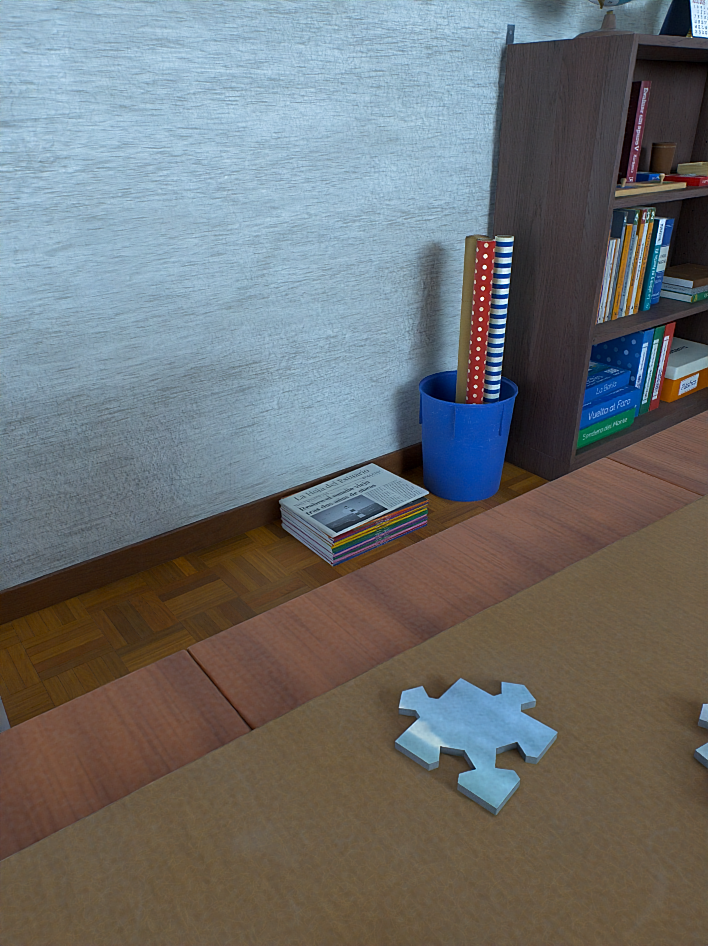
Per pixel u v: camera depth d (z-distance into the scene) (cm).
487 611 19.1
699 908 12.0
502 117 165.4
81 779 14.9
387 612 19.7
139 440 141.3
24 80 107.6
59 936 11.7
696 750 14.7
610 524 23.8
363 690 16.6
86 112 114.3
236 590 145.7
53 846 13.1
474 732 15.2
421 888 12.4
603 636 18.2
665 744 15.1
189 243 132.8
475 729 15.2
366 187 152.3
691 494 25.5
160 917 12.0
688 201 219.4
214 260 137.1
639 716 15.8
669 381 209.2
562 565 21.7
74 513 138.5
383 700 16.3
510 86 161.3
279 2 126.7
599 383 182.0
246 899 12.2
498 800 13.7
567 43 147.5
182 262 133.3
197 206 131.2
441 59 152.1
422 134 156.2
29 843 13.6
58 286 121.4
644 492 25.7
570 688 16.6
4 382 121.7
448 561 21.9
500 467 177.2
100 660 127.6
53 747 15.7
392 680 16.8
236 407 152.5
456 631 18.4
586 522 23.9
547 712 15.9
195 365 142.9
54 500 135.0
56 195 116.1
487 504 176.0
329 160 144.5
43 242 117.4
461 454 170.3
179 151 125.5
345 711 16.0
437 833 13.3
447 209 168.6
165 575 150.6
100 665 126.4
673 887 12.3
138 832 13.4
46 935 11.7
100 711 16.6
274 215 141.4
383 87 146.0
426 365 183.6
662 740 15.2
